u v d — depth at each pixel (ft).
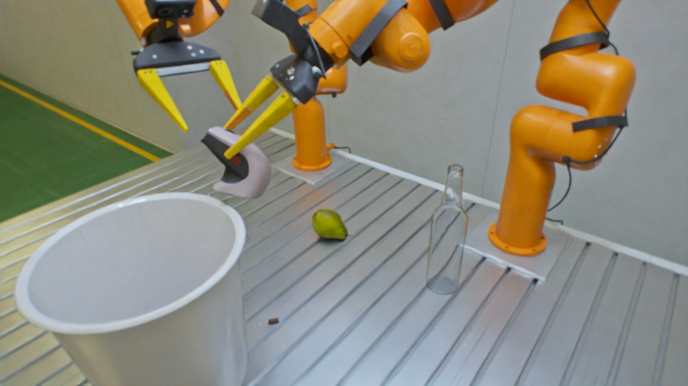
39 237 3.332
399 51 1.962
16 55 16.089
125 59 10.438
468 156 7.669
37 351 2.382
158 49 2.221
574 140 2.356
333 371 2.216
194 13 2.565
